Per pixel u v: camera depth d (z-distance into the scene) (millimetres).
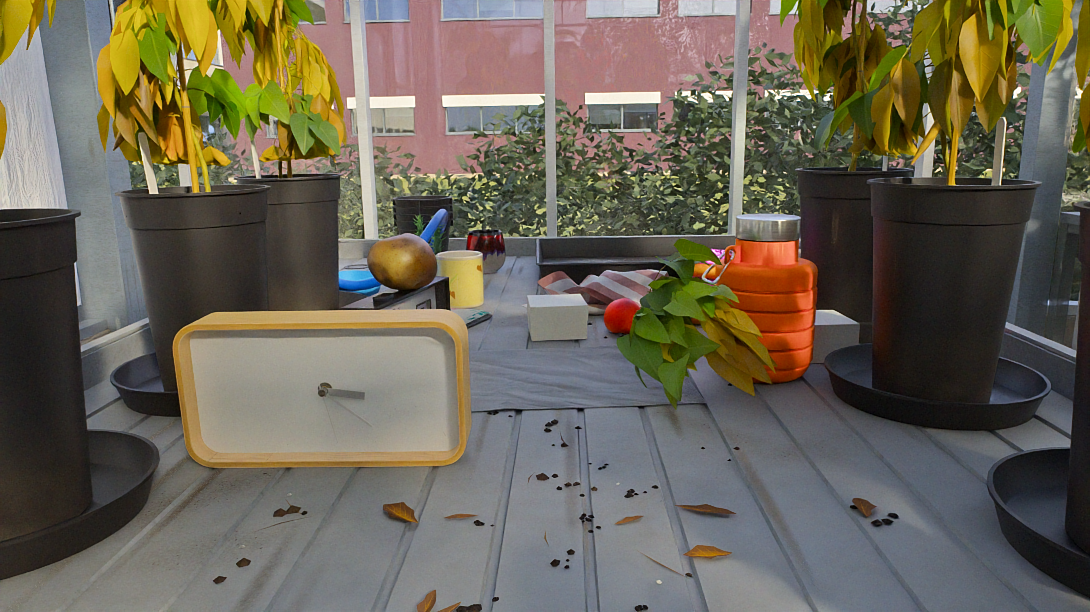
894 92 710
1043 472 590
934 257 719
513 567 499
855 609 447
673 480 623
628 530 544
